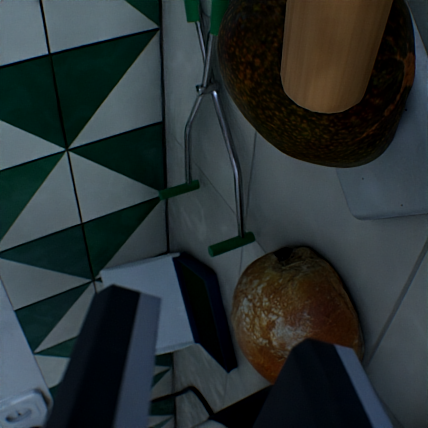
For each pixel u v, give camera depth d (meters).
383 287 0.299
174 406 1.024
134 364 0.057
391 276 0.289
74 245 0.585
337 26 0.124
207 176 0.477
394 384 0.319
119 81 0.476
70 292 0.634
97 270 0.632
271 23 0.168
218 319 0.554
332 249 0.334
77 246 0.588
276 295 0.326
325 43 0.127
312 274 0.328
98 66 0.455
